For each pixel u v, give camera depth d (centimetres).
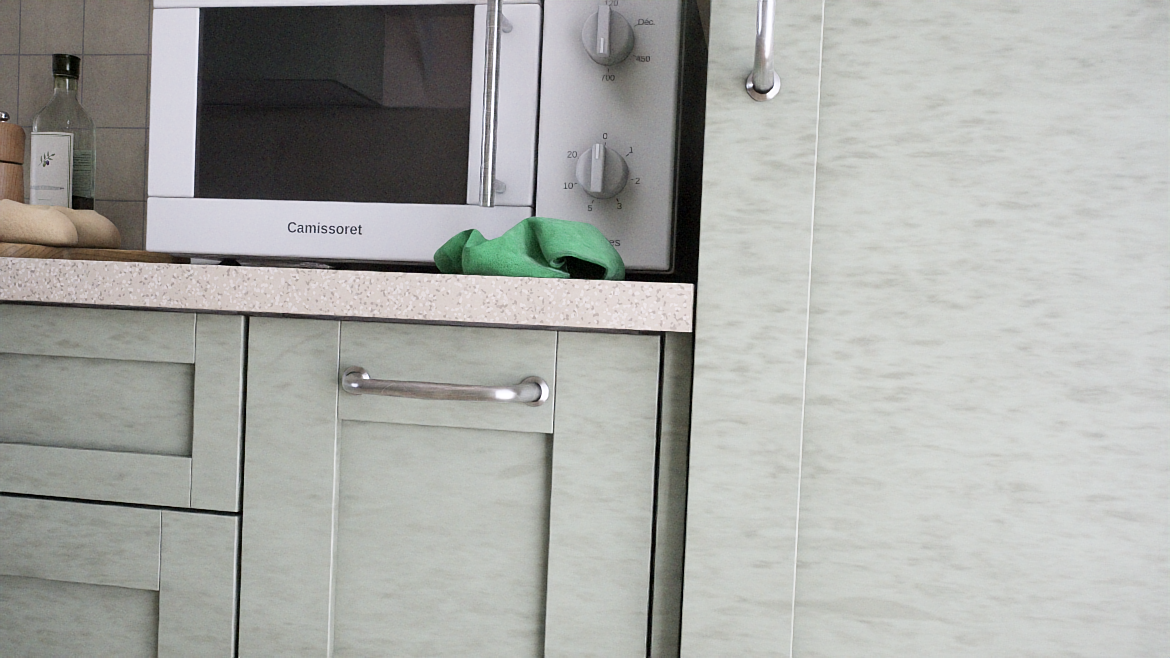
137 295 67.2
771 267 61.3
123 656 73.4
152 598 72.9
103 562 72.6
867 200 60.9
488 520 68.1
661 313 60.8
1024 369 59.5
